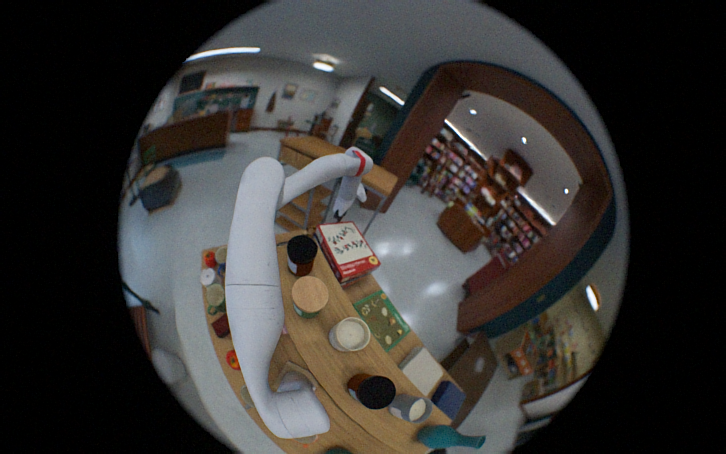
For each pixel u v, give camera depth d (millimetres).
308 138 1138
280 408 72
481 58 429
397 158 1980
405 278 1870
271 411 60
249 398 122
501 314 1165
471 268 3027
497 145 2475
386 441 107
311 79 2960
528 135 1048
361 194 589
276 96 2799
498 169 2571
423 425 157
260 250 158
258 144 2600
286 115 3662
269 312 136
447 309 1791
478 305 1534
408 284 1818
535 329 2837
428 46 674
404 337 565
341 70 2685
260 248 159
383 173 1222
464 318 1608
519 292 1011
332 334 270
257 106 2640
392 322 550
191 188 943
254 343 103
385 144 2135
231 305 109
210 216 1012
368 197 2414
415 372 400
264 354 109
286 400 91
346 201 581
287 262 388
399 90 3110
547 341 1628
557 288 682
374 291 681
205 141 1315
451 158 4805
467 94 1411
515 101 606
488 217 3468
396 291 1658
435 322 1552
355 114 3579
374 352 318
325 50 1347
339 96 3785
